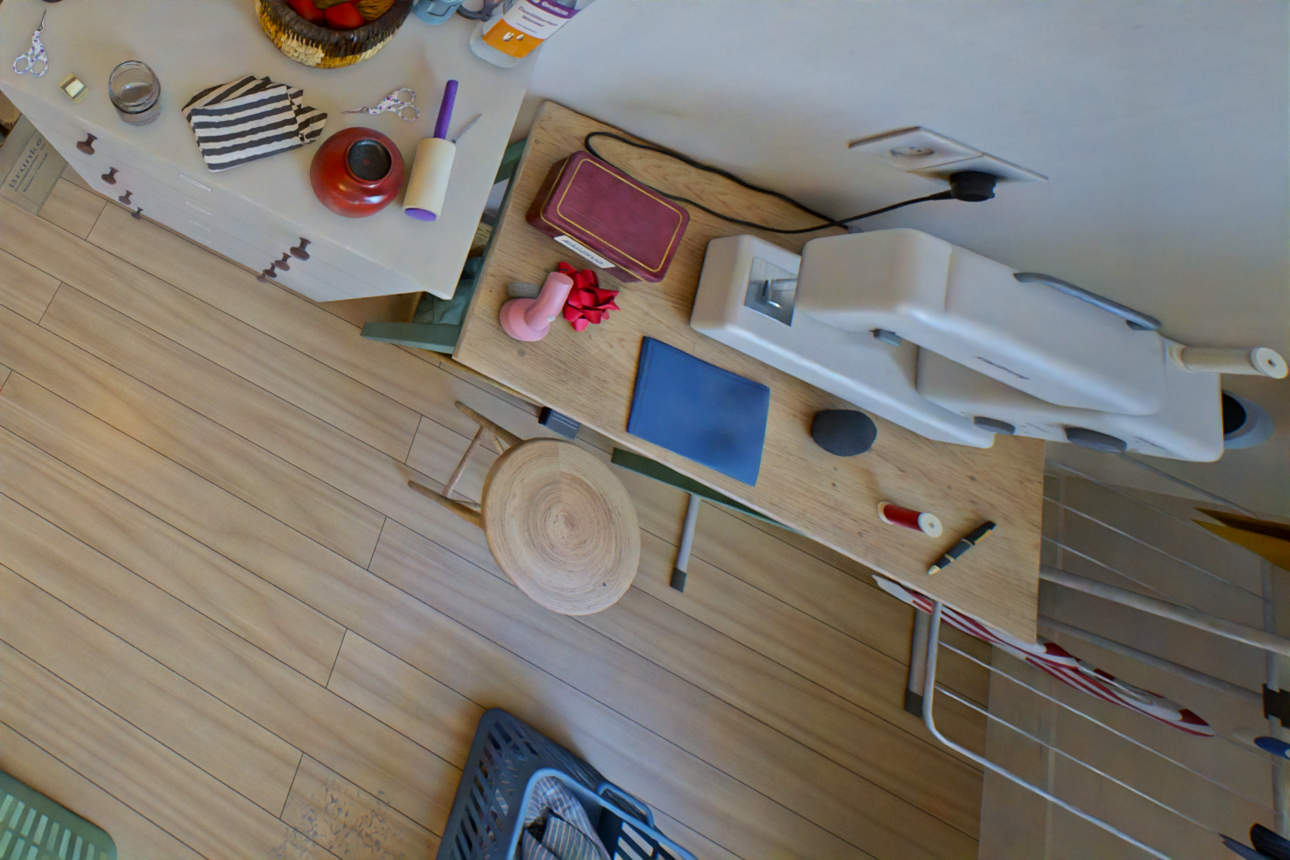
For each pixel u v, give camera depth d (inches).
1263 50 18.93
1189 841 40.92
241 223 37.50
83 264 64.07
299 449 58.36
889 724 51.51
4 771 50.57
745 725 51.50
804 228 35.74
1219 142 22.05
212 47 30.64
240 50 30.58
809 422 32.37
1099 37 20.78
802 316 31.03
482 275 35.35
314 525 56.30
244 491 57.21
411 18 31.16
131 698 52.14
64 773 50.52
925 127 27.49
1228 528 30.95
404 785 50.25
